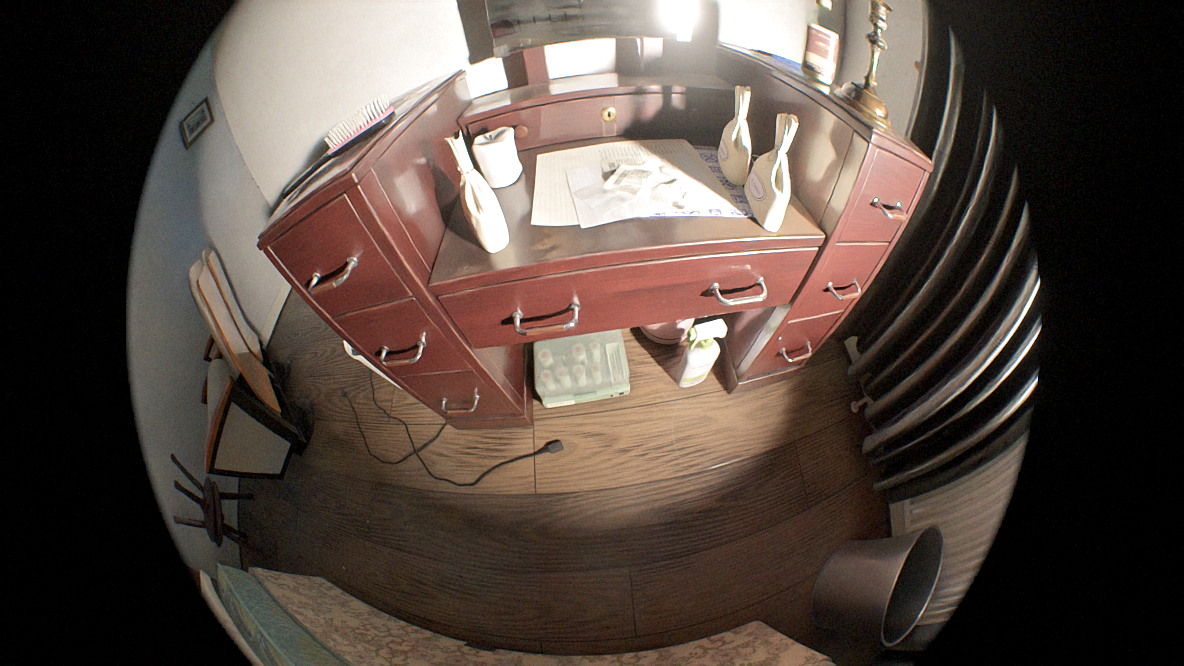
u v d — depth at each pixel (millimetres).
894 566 172
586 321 418
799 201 348
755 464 618
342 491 656
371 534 585
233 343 427
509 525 615
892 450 370
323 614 236
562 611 485
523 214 377
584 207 366
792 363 641
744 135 325
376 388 863
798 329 495
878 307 522
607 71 554
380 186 236
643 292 377
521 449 722
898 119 289
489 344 444
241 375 419
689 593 474
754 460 624
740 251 331
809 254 333
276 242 211
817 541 456
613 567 540
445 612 473
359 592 464
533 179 427
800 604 368
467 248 355
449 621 458
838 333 632
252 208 897
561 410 771
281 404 753
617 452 694
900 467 339
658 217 343
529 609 490
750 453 636
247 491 576
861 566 275
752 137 429
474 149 376
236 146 585
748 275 364
